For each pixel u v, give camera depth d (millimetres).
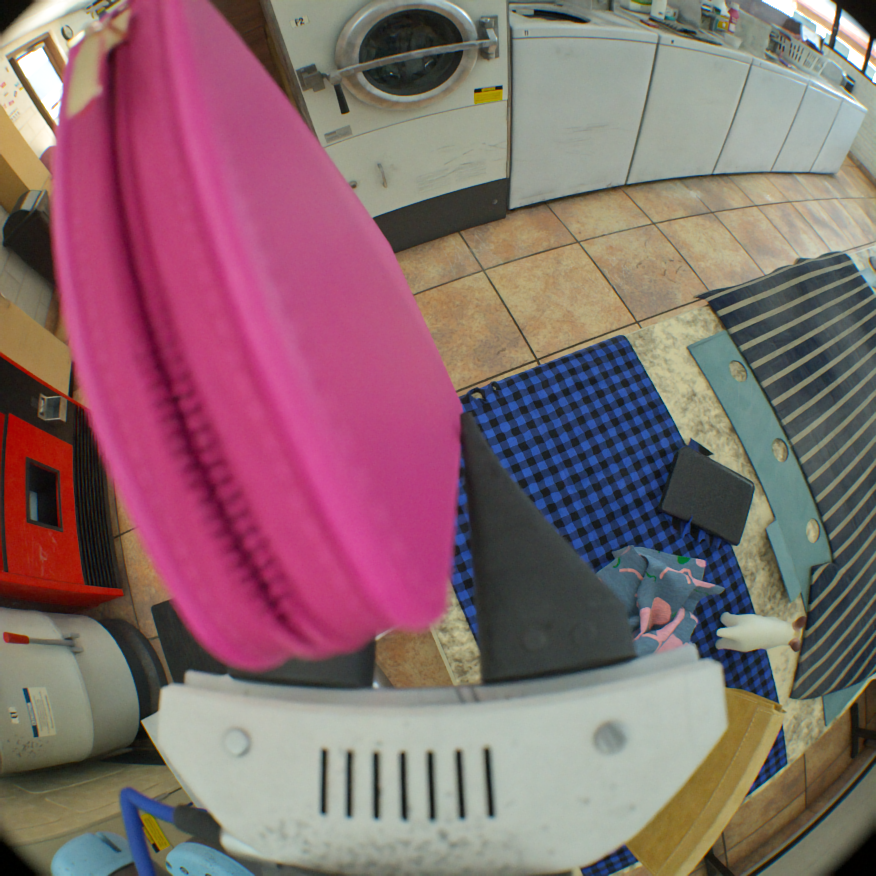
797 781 754
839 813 437
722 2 813
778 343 447
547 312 1512
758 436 417
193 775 53
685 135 1409
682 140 1441
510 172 1466
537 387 467
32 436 995
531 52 945
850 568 336
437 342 1511
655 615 360
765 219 1625
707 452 416
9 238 1288
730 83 1073
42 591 861
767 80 1008
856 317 448
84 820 323
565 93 1134
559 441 445
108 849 56
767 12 860
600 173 1577
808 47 730
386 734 60
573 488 426
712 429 431
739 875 551
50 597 938
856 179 1829
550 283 1555
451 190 1441
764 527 385
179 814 51
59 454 1127
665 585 348
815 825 429
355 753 57
